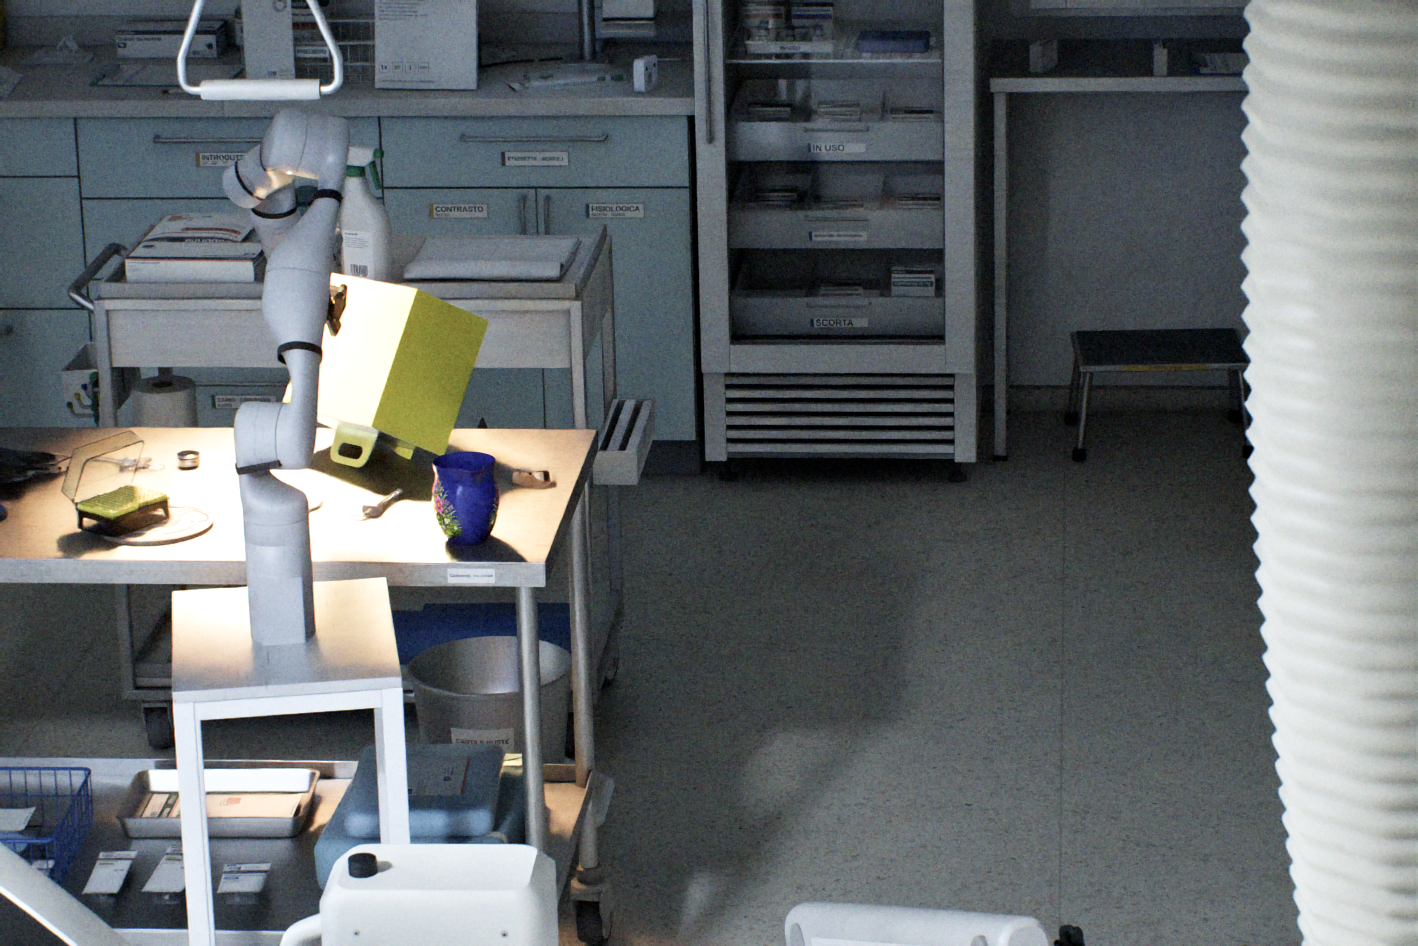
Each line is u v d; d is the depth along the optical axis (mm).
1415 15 1366
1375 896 1489
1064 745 7346
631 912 6676
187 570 5727
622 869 6850
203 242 7215
